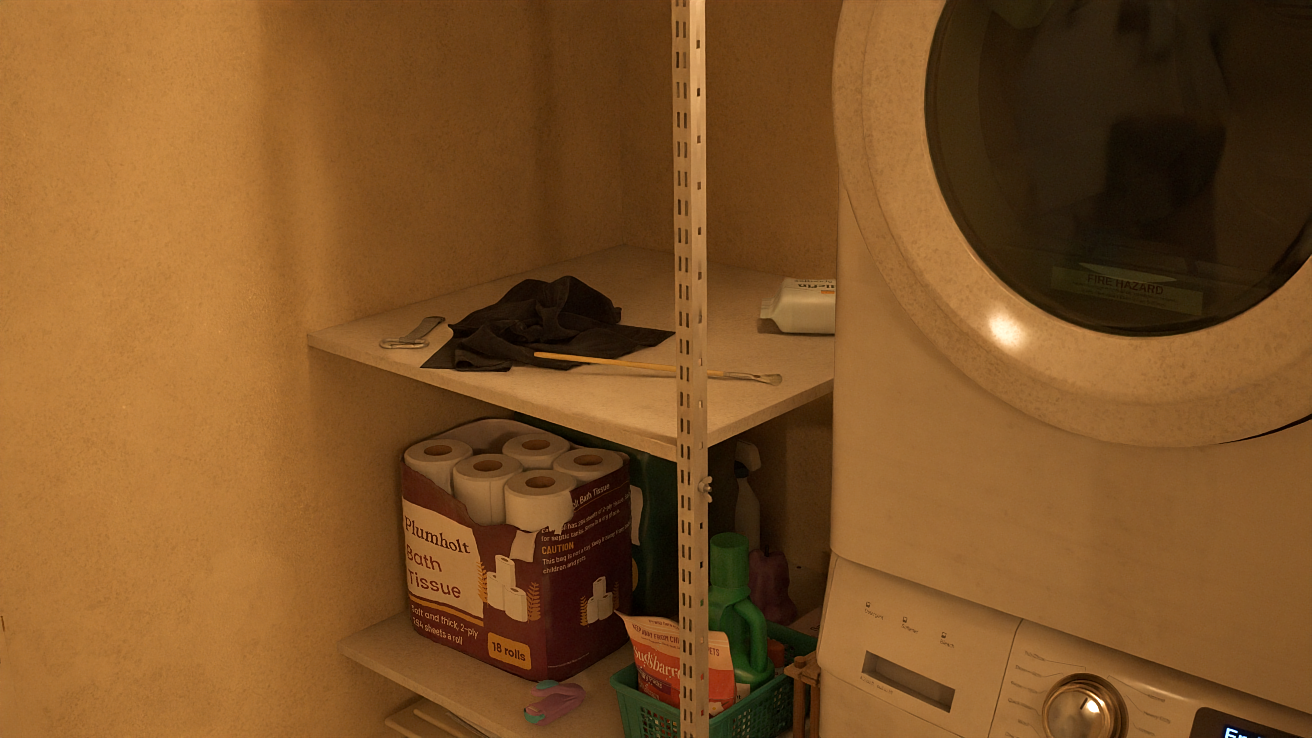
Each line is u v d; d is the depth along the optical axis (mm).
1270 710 1410
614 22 2550
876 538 1656
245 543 2193
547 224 2529
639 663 2040
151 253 1980
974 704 1593
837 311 1626
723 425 1811
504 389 1948
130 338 1982
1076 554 1491
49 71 1822
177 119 1968
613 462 2258
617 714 2150
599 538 2234
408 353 2099
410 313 2286
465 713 2177
